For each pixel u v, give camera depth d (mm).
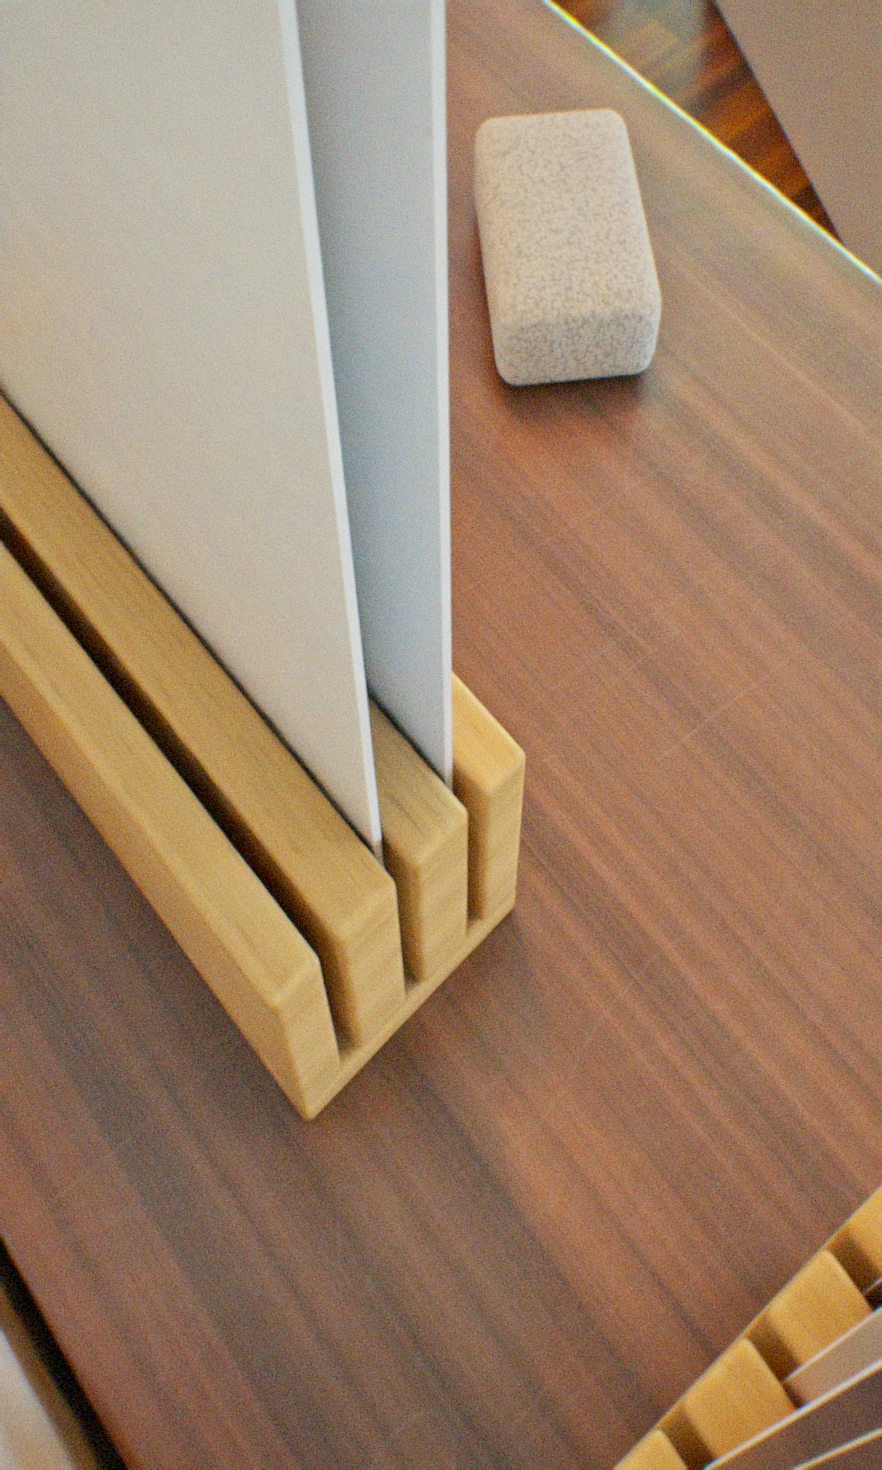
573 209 500
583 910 415
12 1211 375
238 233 204
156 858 338
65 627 361
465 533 480
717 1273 367
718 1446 270
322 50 207
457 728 345
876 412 503
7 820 430
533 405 506
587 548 477
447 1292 365
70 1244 371
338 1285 366
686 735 442
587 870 421
